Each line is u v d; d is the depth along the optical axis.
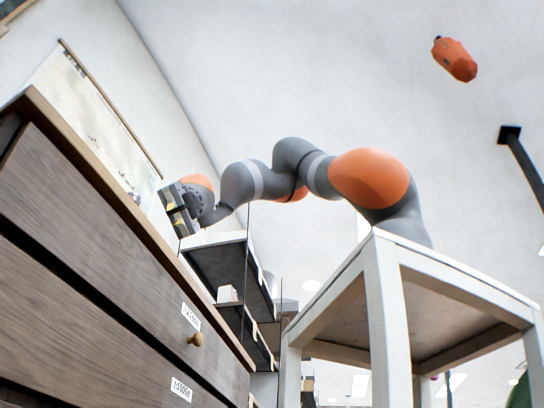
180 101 1.539
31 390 0.332
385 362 0.365
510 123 1.018
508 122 1.020
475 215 1.769
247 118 1.597
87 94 0.910
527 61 0.665
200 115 1.622
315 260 2.807
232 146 1.819
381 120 1.380
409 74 1.047
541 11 0.443
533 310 0.420
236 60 1.242
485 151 1.271
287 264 2.946
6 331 0.295
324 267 2.876
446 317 0.542
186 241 1.649
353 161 0.613
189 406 0.657
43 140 0.304
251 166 0.873
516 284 2.250
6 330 0.295
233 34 1.097
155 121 1.329
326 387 6.204
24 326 0.314
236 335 1.567
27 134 0.284
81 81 0.873
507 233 1.780
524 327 0.435
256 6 0.929
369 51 1.008
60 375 0.362
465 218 1.835
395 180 0.582
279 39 1.080
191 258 1.533
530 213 1.507
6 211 0.280
